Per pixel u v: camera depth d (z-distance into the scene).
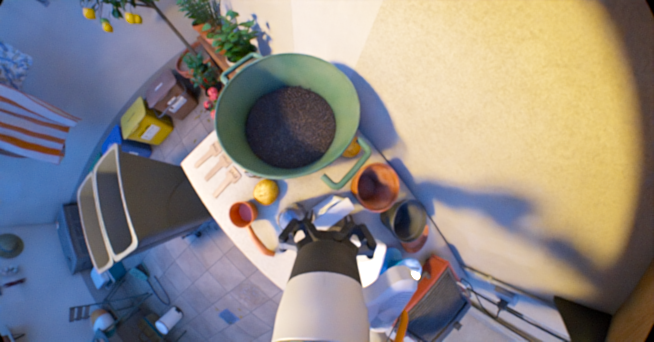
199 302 0.904
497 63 0.082
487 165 0.170
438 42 0.122
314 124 0.295
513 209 0.151
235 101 0.231
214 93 0.482
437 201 0.359
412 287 0.072
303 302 0.070
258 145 0.272
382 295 0.078
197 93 1.208
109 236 0.238
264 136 0.277
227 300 0.967
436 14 0.096
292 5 0.226
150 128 0.852
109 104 0.534
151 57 0.641
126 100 0.671
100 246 0.238
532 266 0.129
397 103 0.262
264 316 0.993
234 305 0.969
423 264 0.405
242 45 0.387
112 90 0.500
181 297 0.871
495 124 0.126
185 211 0.599
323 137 0.295
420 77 0.182
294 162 0.282
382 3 0.128
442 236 0.449
